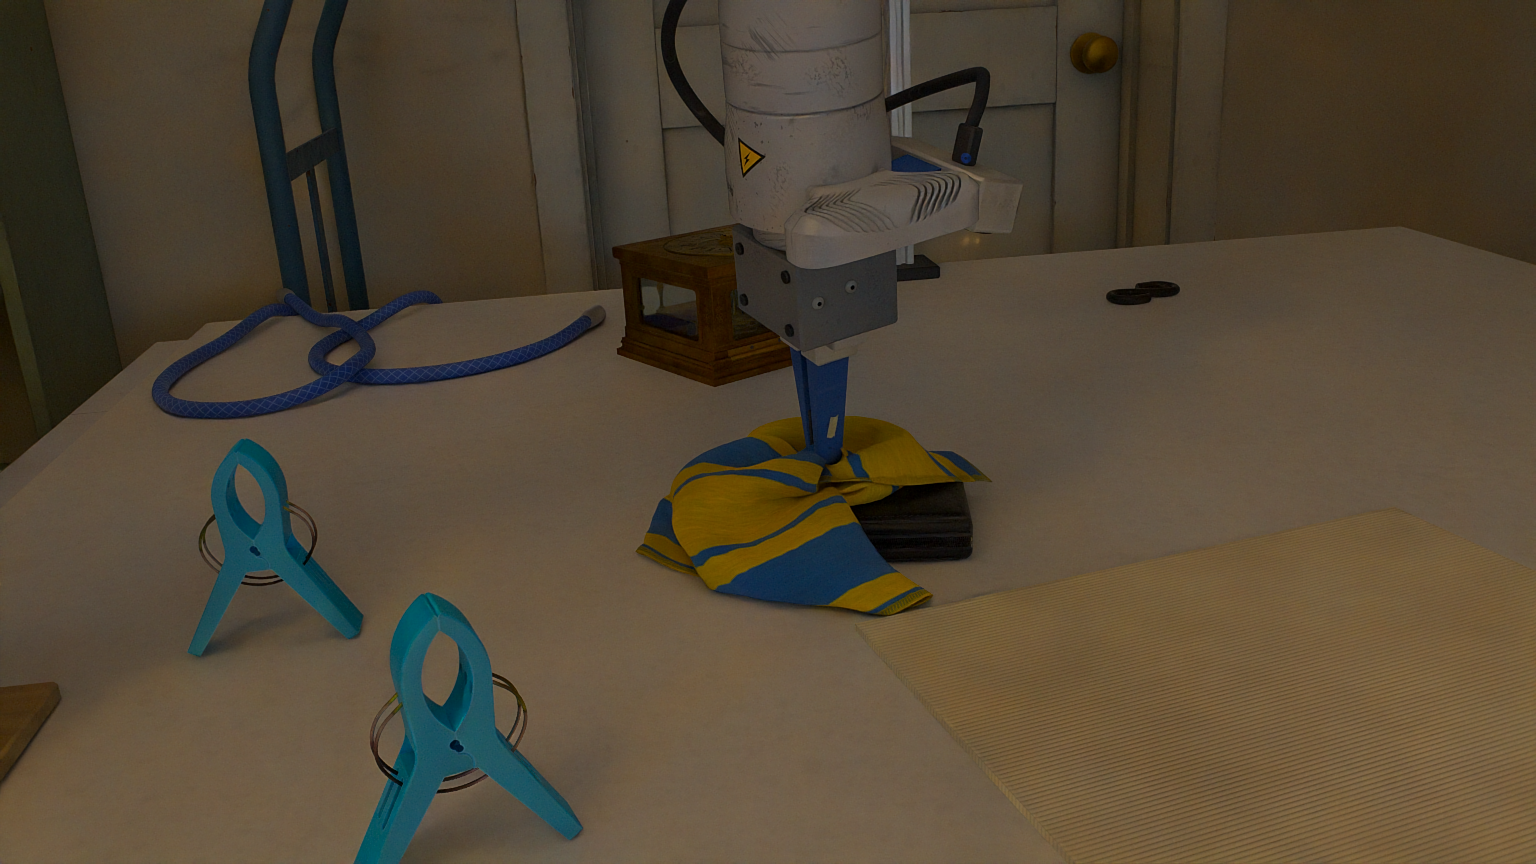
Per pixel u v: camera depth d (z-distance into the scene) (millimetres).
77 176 1620
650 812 453
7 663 583
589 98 1855
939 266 1273
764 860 425
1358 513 662
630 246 995
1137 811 433
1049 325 1042
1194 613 563
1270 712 485
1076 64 1929
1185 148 1823
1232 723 480
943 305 1123
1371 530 633
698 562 608
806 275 573
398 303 1168
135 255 1693
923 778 464
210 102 1646
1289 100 1839
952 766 470
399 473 793
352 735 511
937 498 643
